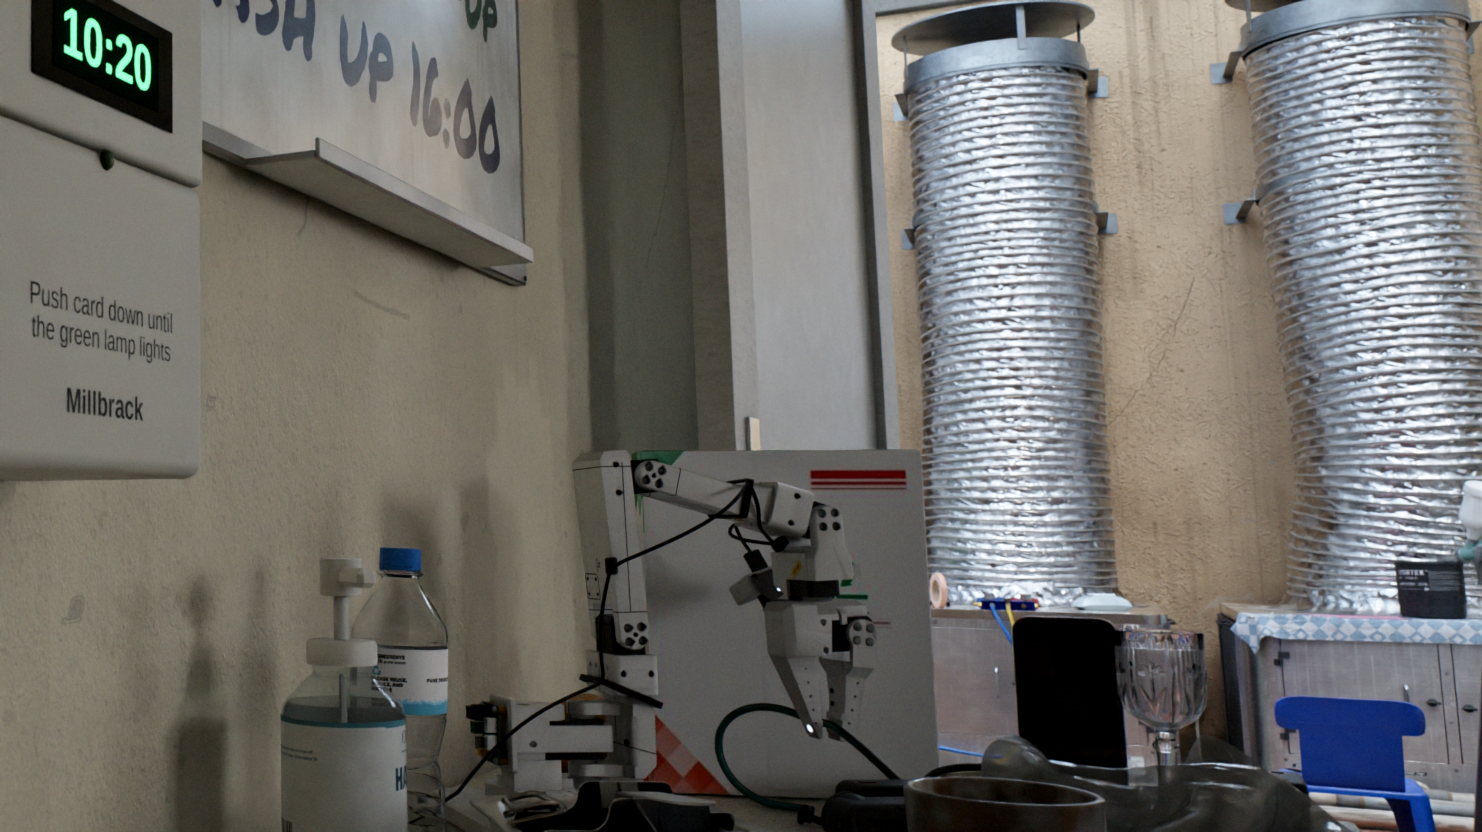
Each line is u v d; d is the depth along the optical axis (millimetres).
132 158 721
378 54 1267
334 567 923
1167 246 6803
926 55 6795
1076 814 697
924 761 1242
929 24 6813
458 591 1396
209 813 978
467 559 1422
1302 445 5990
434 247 1344
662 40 2294
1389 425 5678
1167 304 6781
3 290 624
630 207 2056
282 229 1123
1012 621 5746
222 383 1029
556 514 1675
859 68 2445
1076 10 6621
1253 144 6679
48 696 834
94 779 868
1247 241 6655
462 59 1450
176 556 962
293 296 1132
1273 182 6162
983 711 5847
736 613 1281
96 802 868
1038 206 6435
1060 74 6541
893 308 7336
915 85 6862
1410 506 5610
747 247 1795
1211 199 6737
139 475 720
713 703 1277
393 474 1279
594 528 1157
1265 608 6053
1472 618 5422
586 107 1890
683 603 1290
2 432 618
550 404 1681
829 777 1254
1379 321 5758
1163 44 6886
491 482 1494
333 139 1176
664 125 2270
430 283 1382
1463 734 5164
